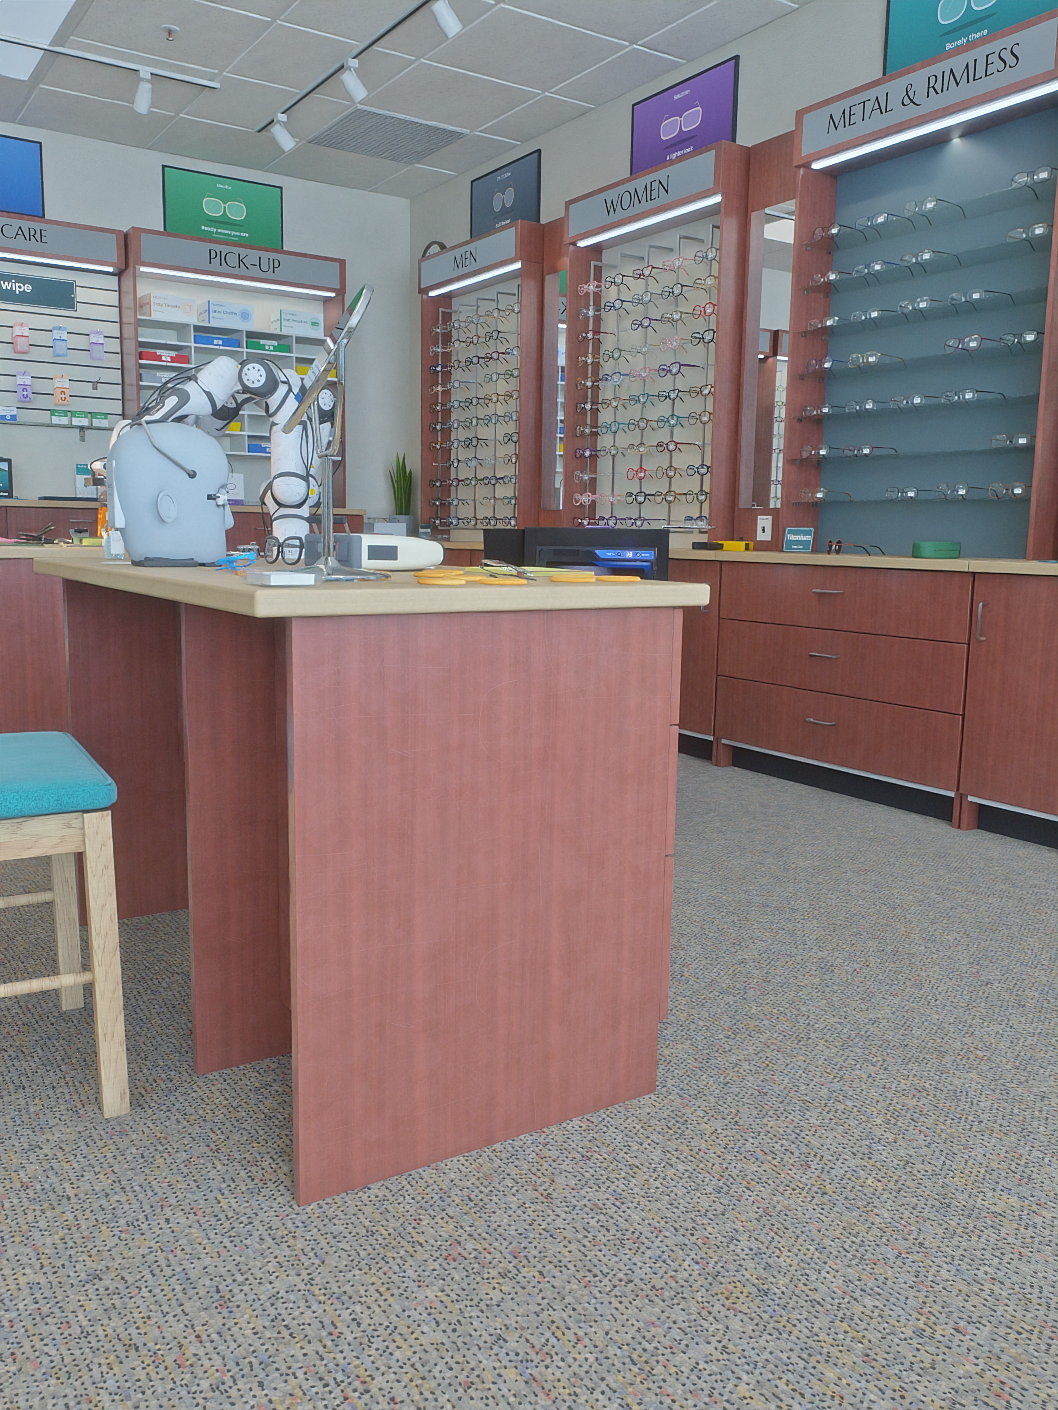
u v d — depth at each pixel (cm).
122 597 232.6
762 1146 156.1
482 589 140.5
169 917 243.1
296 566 203.0
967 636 319.5
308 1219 137.9
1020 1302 125.1
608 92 495.9
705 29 432.3
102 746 234.4
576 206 494.9
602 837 158.6
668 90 473.9
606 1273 128.8
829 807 352.1
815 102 412.0
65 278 567.3
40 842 153.0
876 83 361.6
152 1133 156.8
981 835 322.0
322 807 134.7
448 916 146.4
